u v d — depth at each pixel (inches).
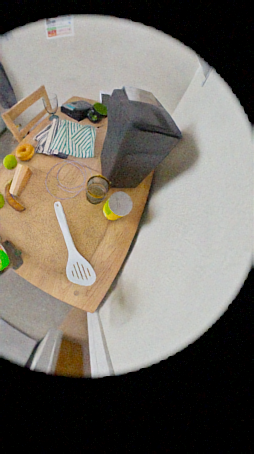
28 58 18.83
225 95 3.82
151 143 8.78
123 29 7.82
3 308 31.19
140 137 8.26
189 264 5.49
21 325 28.99
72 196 18.04
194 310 2.89
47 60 19.31
